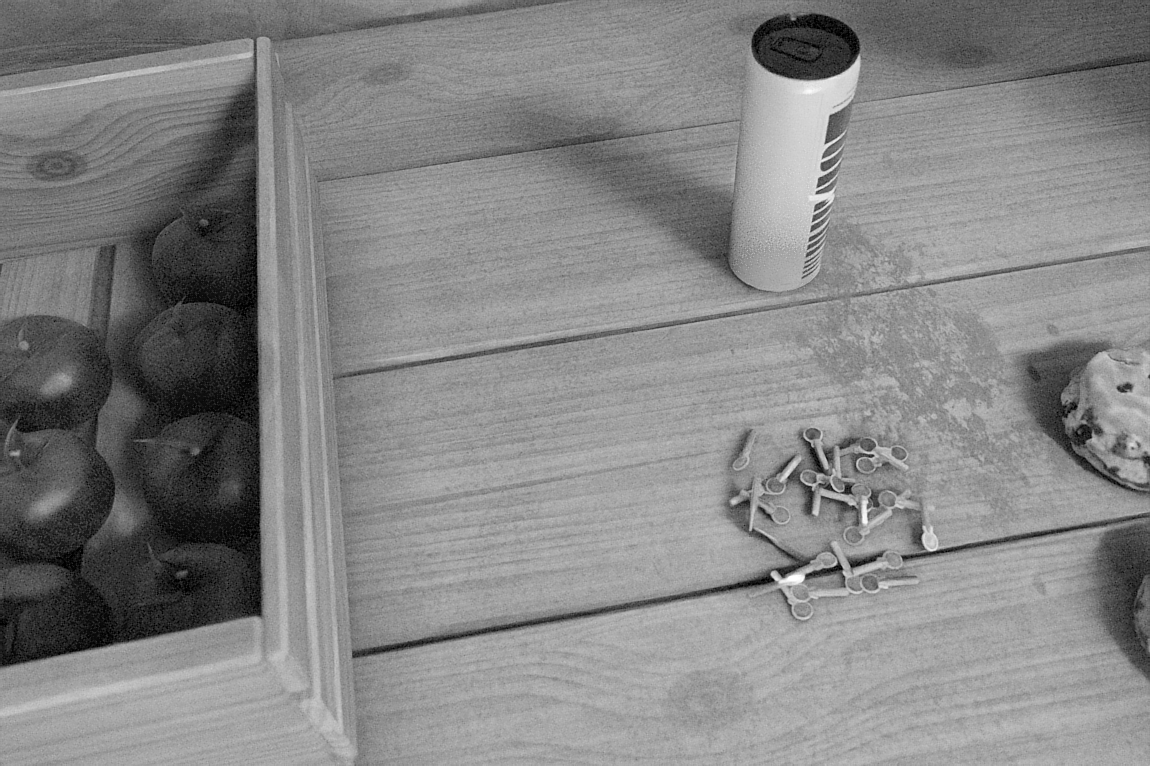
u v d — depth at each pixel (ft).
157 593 1.492
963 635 1.600
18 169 1.981
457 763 1.518
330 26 2.689
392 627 1.655
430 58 2.572
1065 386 1.879
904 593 1.647
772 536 1.722
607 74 2.500
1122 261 2.056
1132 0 2.582
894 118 2.348
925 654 1.585
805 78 1.640
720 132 2.347
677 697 1.562
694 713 1.546
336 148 2.379
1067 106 2.346
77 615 1.507
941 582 1.655
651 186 2.249
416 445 1.867
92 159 1.996
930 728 1.516
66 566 1.750
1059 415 1.841
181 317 1.822
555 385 1.934
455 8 2.707
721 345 1.974
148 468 1.642
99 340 1.875
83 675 1.176
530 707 1.563
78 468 1.660
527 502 1.784
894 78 2.439
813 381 1.912
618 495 1.784
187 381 1.766
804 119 1.696
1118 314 1.975
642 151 2.320
